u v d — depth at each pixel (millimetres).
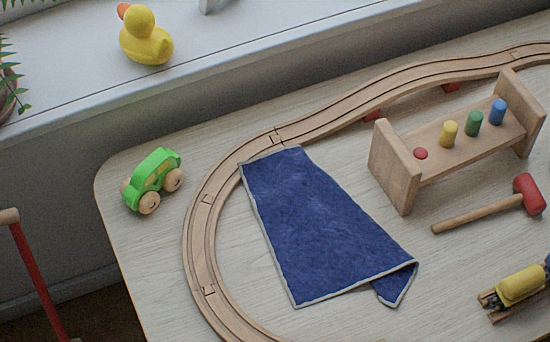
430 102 1189
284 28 1128
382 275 1017
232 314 994
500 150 1138
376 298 1015
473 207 1086
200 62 1095
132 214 1090
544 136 1151
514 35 1266
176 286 1029
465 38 1262
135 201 1063
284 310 1008
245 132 1163
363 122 1170
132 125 1162
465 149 1063
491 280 1023
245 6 1154
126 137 1180
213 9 1152
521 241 1054
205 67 1091
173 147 1151
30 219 1247
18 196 1184
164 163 1067
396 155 1009
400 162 1006
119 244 1065
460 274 1030
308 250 1050
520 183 1075
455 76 1164
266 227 1072
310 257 1045
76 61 1103
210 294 1010
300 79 1240
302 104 1190
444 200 1093
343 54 1231
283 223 1075
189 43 1115
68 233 1326
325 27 1128
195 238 1055
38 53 1114
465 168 1122
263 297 1019
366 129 1162
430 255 1047
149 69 1090
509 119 1091
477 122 1045
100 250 1415
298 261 1043
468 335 981
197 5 1157
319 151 1142
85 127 1121
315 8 1150
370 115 1157
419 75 1152
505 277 1025
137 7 1035
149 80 1079
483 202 1090
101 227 1354
